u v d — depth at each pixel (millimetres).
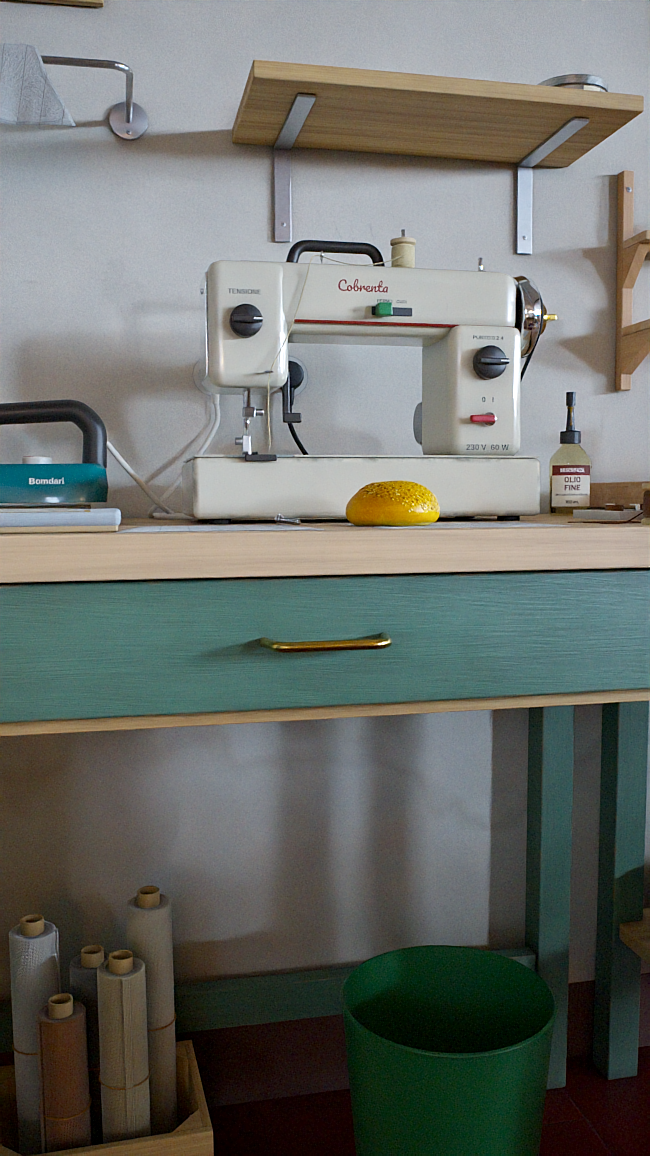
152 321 1135
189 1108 1069
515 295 944
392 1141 924
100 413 1132
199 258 1140
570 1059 1332
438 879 1273
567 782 1228
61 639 669
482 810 1277
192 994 1154
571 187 1229
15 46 934
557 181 1224
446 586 725
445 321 926
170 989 1021
